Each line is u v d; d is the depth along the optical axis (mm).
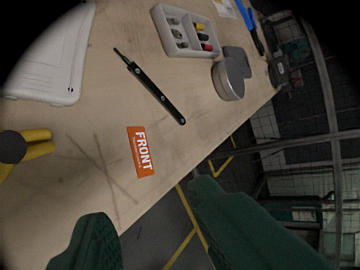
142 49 212
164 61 240
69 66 136
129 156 190
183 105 263
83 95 157
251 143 2808
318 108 2057
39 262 122
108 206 169
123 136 187
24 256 115
